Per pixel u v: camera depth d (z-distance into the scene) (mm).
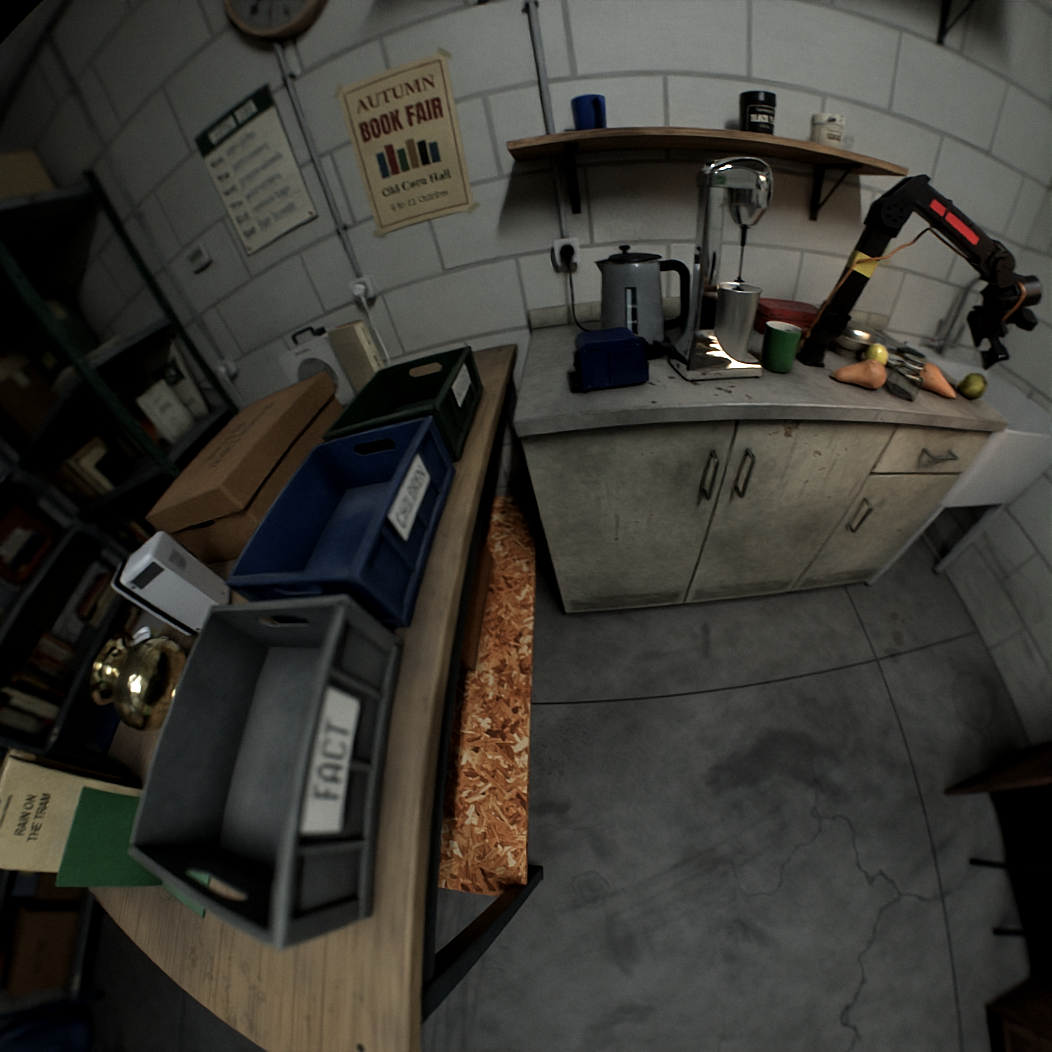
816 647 1080
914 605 1075
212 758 256
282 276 718
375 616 388
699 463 682
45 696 628
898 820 652
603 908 705
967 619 966
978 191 358
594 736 1039
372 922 197
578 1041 448
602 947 630
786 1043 341
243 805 253
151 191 365
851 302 478
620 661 1187
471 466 581
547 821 887
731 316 513
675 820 838
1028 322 277
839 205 557
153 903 163
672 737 997
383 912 204
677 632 1221
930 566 1160
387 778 287
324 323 873
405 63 338
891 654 987
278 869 144
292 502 450
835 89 315
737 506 783
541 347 812
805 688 1002
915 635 1001
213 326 778
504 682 975
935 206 259
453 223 692
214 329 788
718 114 442
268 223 577
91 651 824
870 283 712
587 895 734
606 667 1181
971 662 861
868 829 670
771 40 266
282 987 141
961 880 454
